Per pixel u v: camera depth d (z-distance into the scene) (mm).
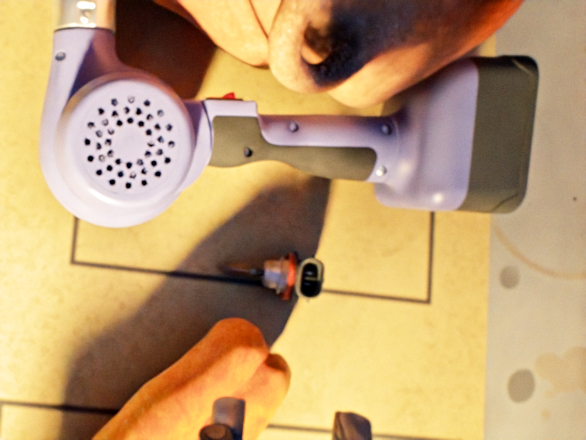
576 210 413
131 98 313
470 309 397
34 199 373
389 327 390
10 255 369
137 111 302
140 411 326
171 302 376
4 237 369
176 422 319
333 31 248
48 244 372
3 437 358
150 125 288
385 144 319
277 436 375
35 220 372
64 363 366
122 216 331
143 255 377
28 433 360
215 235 383
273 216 389
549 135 416
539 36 423
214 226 384
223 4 282
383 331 389
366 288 391
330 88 250
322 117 323
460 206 311
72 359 367
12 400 361
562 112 419
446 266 398
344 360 385
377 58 252
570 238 411
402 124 322
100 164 289
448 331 394
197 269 380
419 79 296
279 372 329
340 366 384
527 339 400
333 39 251
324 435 379
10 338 364
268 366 330
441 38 259
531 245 407
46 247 371
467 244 401
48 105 327
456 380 391
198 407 320
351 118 323
